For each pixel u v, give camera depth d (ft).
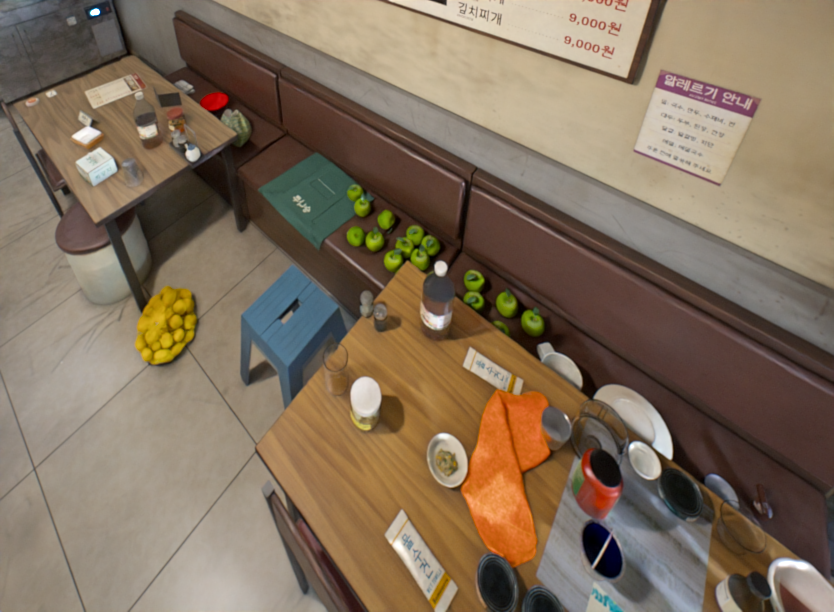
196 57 10.058
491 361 4.330
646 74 4.045
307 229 6.719
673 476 3.524
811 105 3.340
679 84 3.885
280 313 5.567
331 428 3.918
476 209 5.726
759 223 3.862
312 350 5.363
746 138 3.699
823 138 3.363
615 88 4.279
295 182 7.545
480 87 5.364
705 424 4.566
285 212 7.010
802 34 3.231
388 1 5.774
